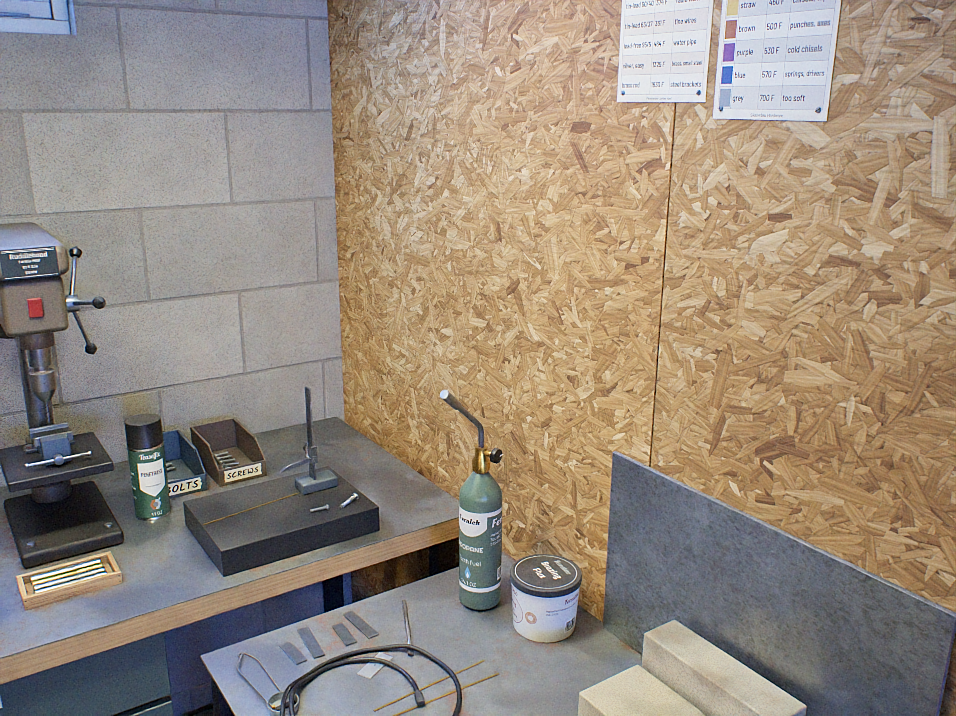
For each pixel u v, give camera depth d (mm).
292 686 1261
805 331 1031
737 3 1037
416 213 1758
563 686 1291
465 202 1601
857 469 1002
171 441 1920
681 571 1258
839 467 1022
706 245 1137
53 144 1703
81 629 1321
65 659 1309
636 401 1298
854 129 939
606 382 1349
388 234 1873
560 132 1346
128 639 1359
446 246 1681
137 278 1857
